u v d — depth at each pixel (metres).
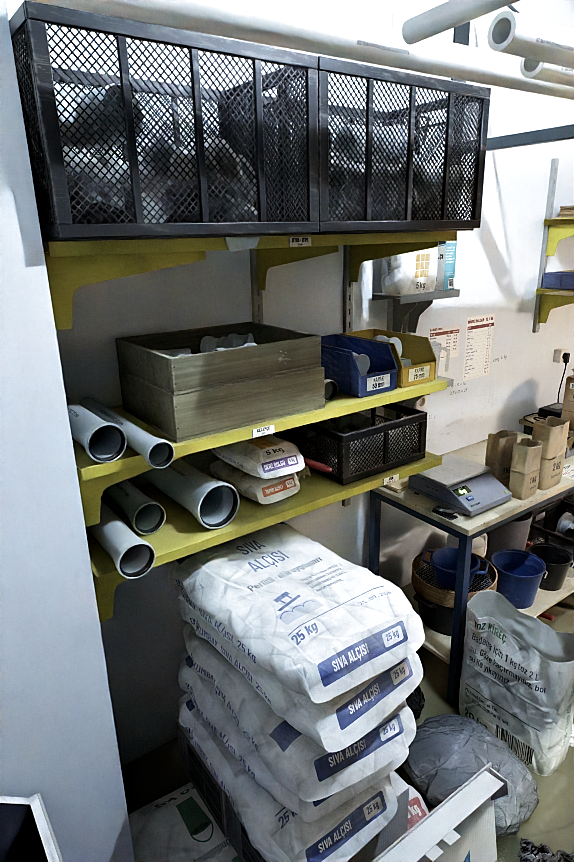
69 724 1.355
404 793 1.634
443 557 2.554
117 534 1.388
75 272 1.236
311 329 2.111
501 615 2.194
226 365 1.436
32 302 1.086
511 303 2.779
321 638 1.299
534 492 2.299
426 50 1.181
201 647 1.663
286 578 1.489
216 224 1.222
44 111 0.988
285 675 1.253
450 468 2.308
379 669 1.334
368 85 1.364
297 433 1.945
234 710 1.479
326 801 1.425
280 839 1.405
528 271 2.796
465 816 1.465
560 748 1.990
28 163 1.027
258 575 1.505
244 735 1.532
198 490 1.537
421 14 0.507
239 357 1.453
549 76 1.307
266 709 1.429
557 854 1.745
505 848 1.792
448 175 1.584
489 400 2.869
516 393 2.993
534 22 1.087
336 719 1.298
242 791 1.518
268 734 1.371
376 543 2.534
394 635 1.371
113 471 1.308
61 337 1.607
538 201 2.708
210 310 1.854
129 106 1.065
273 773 1.339
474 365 2.729
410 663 1.461
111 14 0.871
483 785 1.550
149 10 0.881
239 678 1.542
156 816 1.786
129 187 1.107
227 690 1.535
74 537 1.249
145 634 2.012
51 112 0.994
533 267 2.812
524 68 1.302
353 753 1.375
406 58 1.167
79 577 1.278
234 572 1.520
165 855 1.681
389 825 1.627
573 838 1.817
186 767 1.901
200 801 1.829
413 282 2.145
